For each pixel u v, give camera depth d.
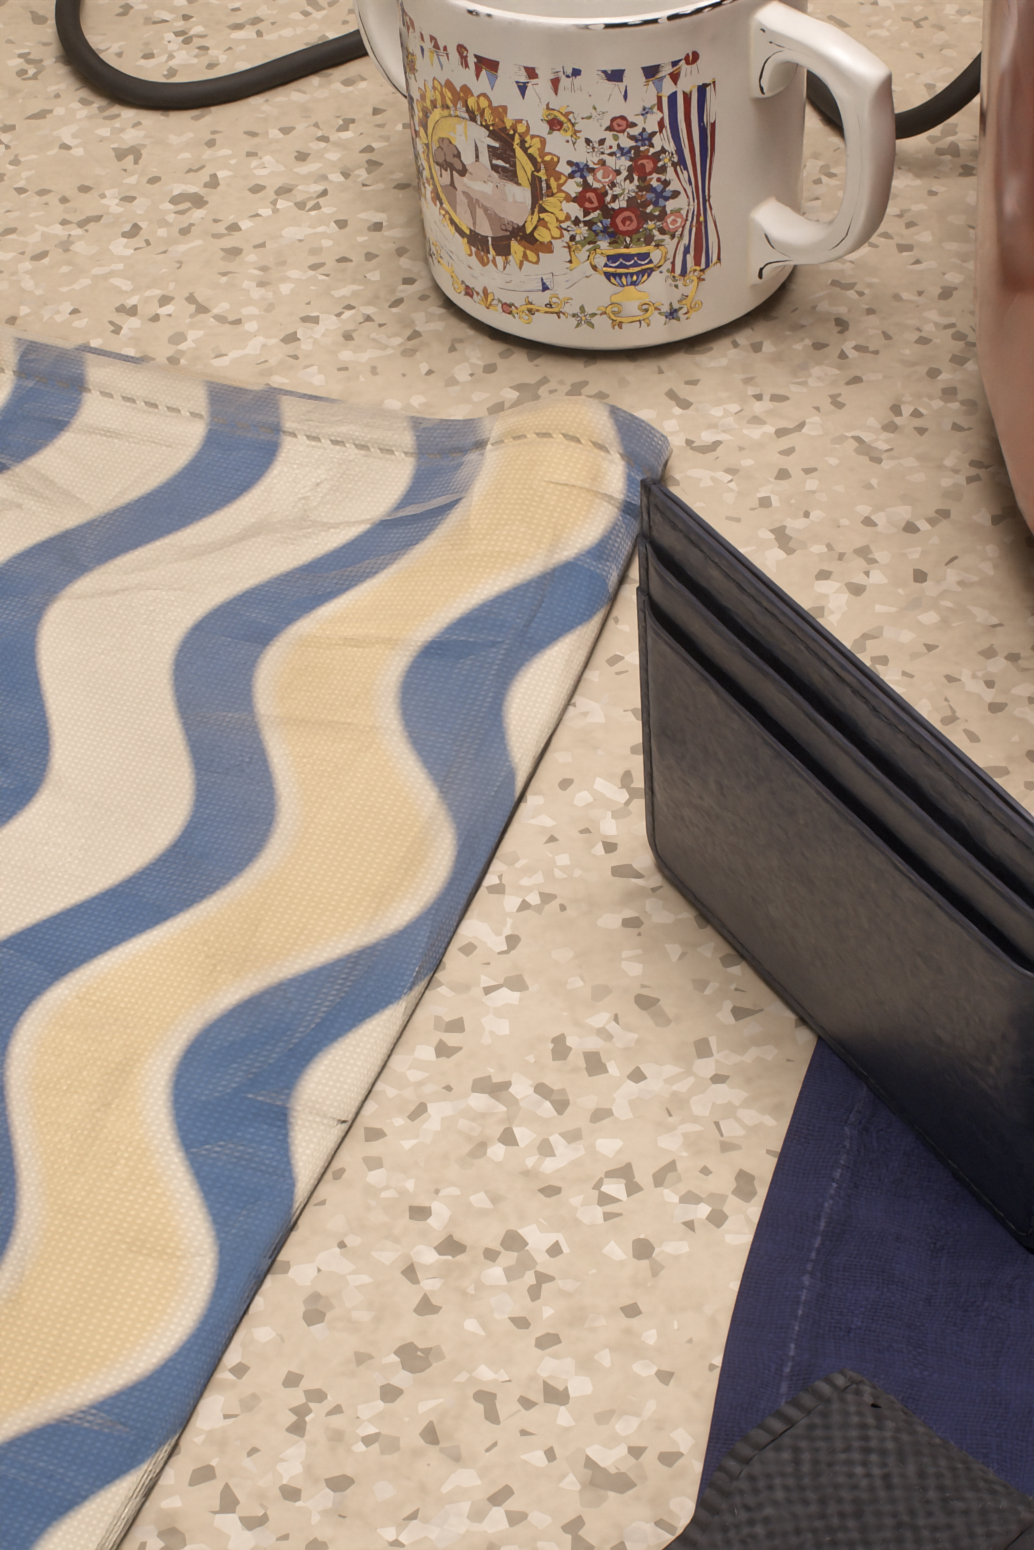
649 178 0.574
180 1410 0.426
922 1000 0.430
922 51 0.686
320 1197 0.455
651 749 0.483
